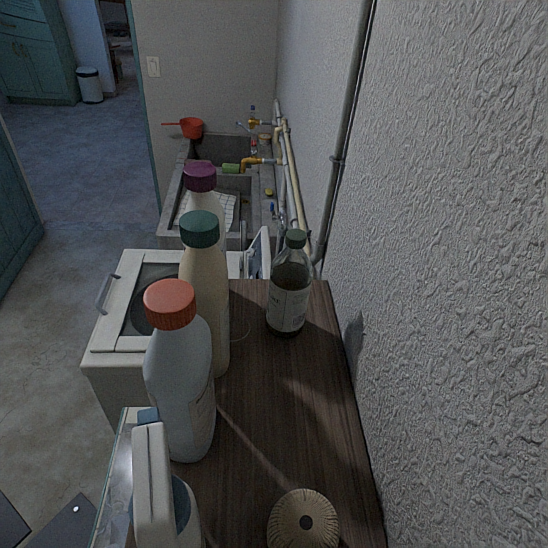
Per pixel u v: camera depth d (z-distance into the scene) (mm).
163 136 2535
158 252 1542
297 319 607
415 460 376
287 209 1509
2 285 2445
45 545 1529
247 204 2128
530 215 229
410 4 400
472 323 287
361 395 549
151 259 1483
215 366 551
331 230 746
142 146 4213
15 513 975
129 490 912
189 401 384
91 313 2426
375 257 497
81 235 2993
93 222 3123
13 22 4291
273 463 491
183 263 458
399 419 417
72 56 4848
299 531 374
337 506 459
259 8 2081
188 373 363
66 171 3698
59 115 4692
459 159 308
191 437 434
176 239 1673
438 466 332
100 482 1708
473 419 283
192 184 509
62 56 4586
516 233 242
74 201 3330
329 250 760
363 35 533
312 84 990
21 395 1981
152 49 2184
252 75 2315
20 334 2263
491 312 265
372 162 517
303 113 1135
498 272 259
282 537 369
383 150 477
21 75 4621
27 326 2310
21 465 1735
